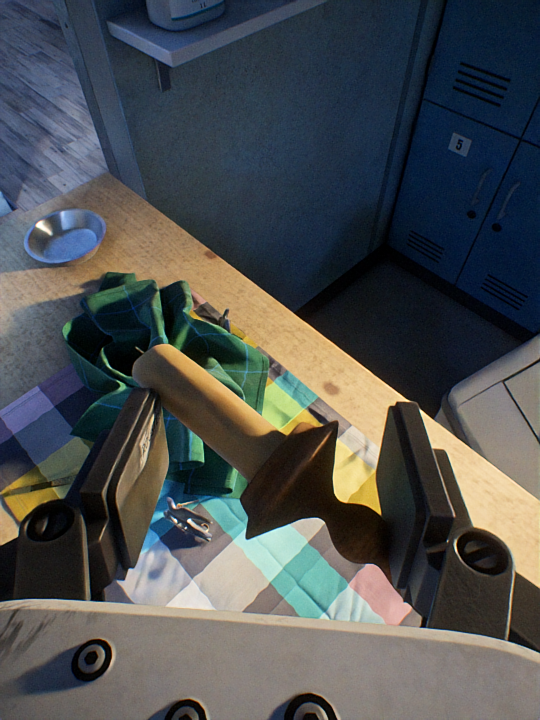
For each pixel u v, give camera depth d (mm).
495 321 1666
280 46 886
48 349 549
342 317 1719
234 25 624
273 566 406
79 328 540
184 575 405
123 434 114
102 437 124
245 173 1027
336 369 522
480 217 1415
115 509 103
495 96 1184
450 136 1334
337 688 58
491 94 1187
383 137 1337
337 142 1196
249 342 545
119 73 704
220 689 57
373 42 1064
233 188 1028
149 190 873
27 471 463
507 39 1092
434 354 1615
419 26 1145
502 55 1119
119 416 119
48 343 554
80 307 585
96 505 101
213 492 442
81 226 664
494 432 716
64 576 85
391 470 121
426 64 1268
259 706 56
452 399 787
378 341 1653
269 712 55
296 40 904
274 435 128
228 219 1078
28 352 547
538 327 1492
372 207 1550
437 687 58
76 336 531
